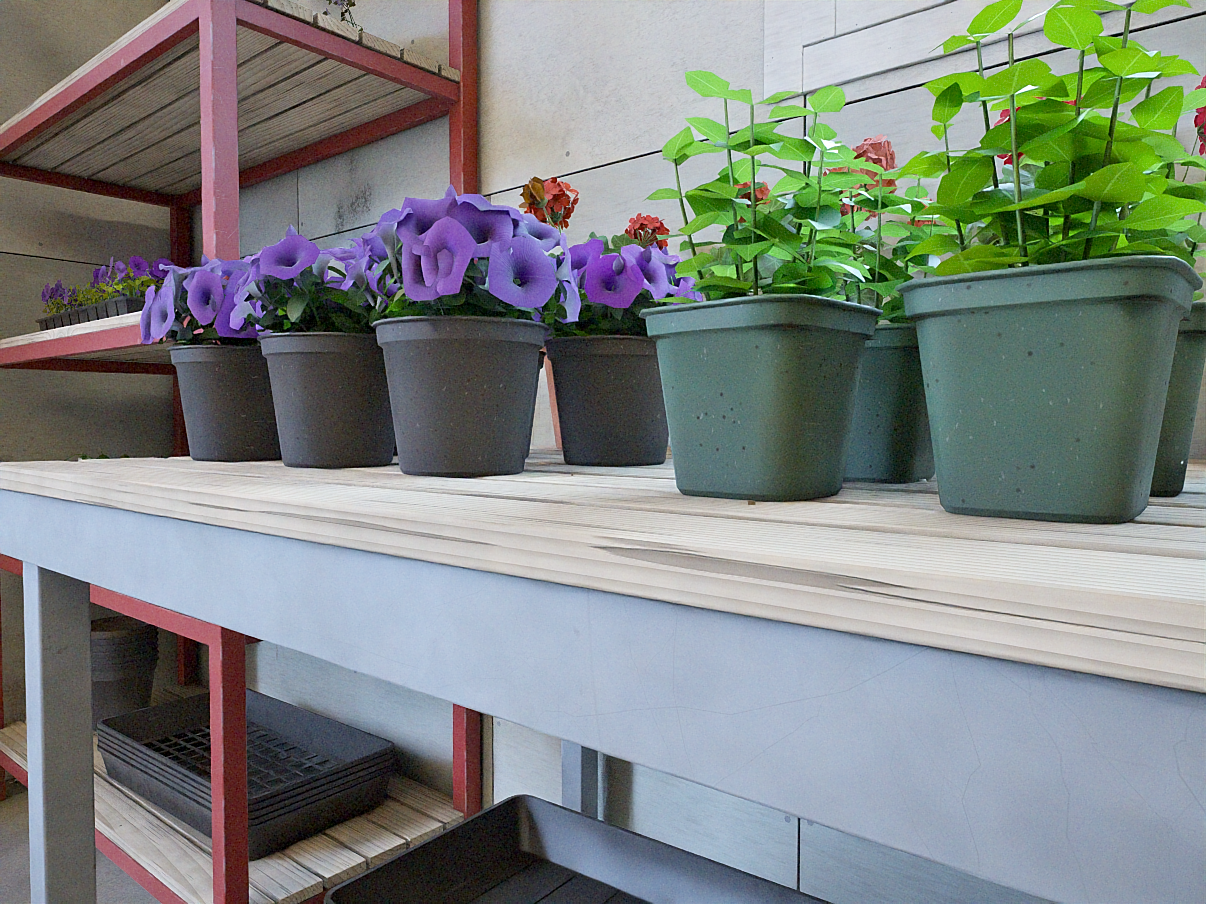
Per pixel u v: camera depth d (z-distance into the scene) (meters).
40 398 1.989
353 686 1.732
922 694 0.210
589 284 0.627
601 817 1.306
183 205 2.097
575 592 0.284
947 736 0.206
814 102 0.383
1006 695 0.197
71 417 2.039
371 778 1.445
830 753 0.226
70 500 0.573
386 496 0.399
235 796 1.132
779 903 0.810
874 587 0.210
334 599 0.378
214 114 1.090
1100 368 0.281
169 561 0.488
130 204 2.130
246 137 1.683
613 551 0.264
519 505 0.357
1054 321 0.287
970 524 0.291
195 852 1.319
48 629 0.705
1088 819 0.187
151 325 0.733
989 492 0.309
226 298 0.697
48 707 0.706
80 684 0.724
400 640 0.348
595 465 0.660
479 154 1.445
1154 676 0.172
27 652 0.720
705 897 0.855
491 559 0.300
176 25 1.156
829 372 0.378
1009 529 0.278
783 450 0.365
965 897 0.956
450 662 0.327
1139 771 0.180
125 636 1.814
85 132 1.654
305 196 1.800
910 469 0.473
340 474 0.561
